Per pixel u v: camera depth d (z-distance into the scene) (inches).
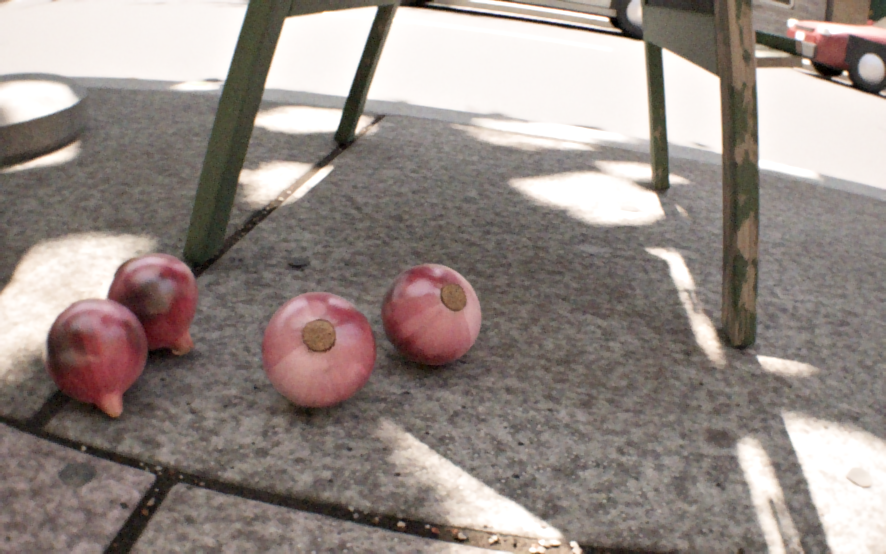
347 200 34.23
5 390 16.39
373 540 14.28
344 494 15.49
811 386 22.58
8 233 25.71
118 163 35.92
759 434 19.60
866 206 49.65
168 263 18.68
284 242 28.47
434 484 16.25
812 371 23.61
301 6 24.76
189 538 13.38
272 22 22.55
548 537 15.11
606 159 49.57
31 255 24.16
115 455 15.42
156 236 27.37
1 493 12.85
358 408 18.66
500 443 18.04
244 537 13.74
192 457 15.77
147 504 14.04
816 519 16.11
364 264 27.42
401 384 20.02
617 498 16.48
